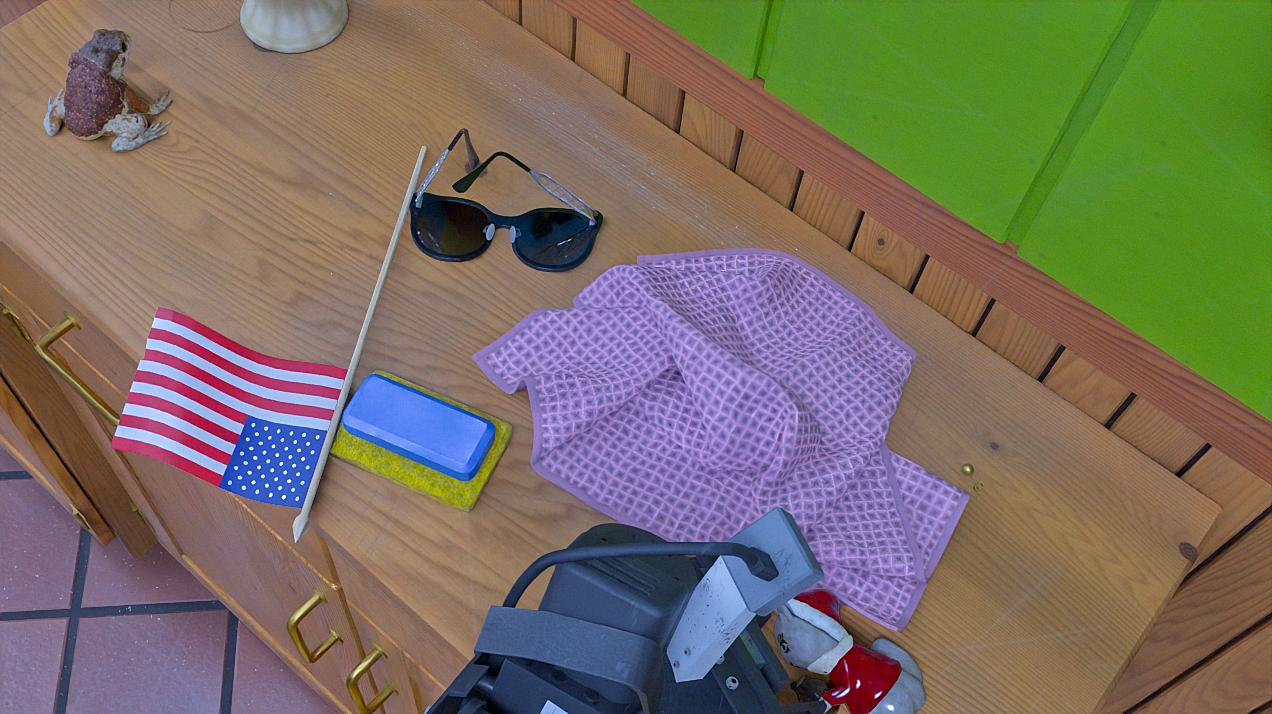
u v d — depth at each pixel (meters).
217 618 1.646
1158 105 0.660
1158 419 0.816
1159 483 0.827
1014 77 0.712
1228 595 0.885
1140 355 0.789
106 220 0.874
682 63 0.903
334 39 0.978
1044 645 0.763
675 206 0.917
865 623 0.762
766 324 0.861
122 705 1.580
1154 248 0.725
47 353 0.922
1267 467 0.779
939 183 0.808
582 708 0.544
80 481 1.471
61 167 0.895
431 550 0.766
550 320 0.842
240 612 1.496
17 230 0.865
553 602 0.549
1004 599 0.777
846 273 0.897
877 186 0.850
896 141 0.809
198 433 0.782
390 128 0.936
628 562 0.559
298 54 0.967
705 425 0.793
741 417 0.784
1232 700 0.963
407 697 1.055
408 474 0.776
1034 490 0.818
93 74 0.887
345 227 0.886
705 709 0.626
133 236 0.869
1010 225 0.791
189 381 0.801
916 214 0.842
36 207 0.876
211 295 0.849
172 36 0.967
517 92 0.963
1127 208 0.719
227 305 0.846
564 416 0.795
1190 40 0.624
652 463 0.805
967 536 0.797
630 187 0.923
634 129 0.953
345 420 0.773
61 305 0.933
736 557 0.578
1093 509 0.813
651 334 0.829
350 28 0.985
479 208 0.899
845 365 0.841
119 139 0.900
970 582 0.781
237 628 1.643
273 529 0.954
